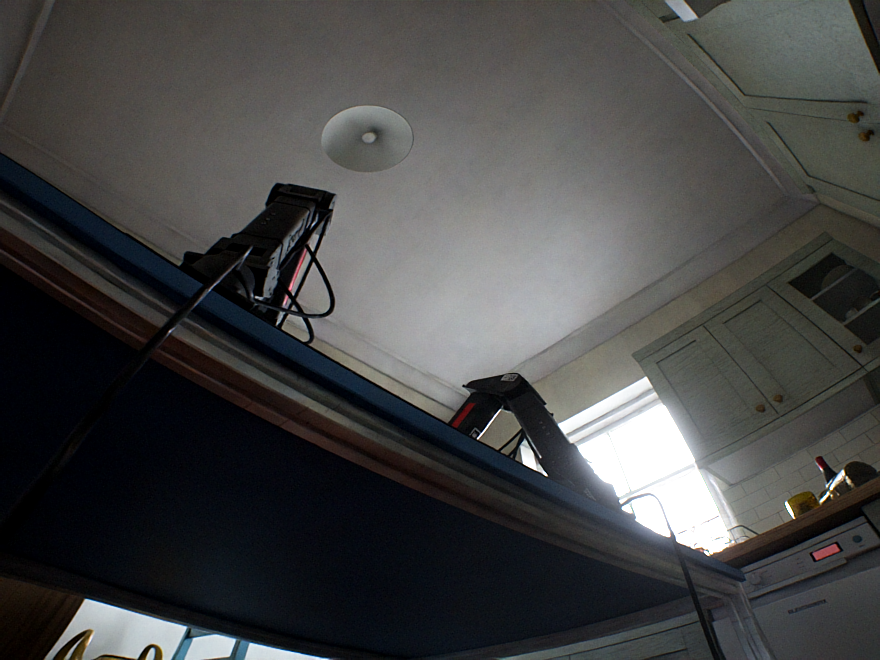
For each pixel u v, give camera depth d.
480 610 0.749
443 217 2.604
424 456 0.423
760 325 1.836
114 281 0.301
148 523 0.547
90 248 0.295
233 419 0.410
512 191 2.511
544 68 2.062
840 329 1.512
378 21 1.882
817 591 0.824
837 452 1.495
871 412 1.487
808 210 2.430
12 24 1.748
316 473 0.460
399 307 2.974
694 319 2.106
